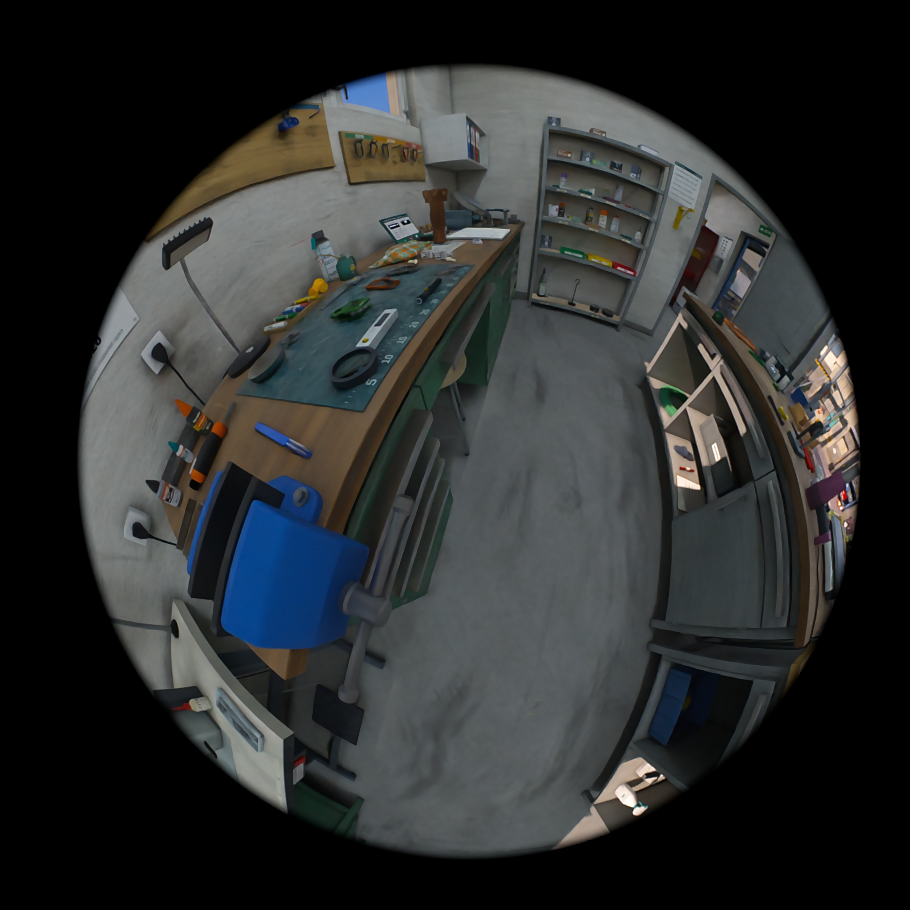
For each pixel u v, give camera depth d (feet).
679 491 3.025
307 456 0.764
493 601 2.991
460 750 1.712
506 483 3.837
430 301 1.280
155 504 0.647
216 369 1.155
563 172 2.563
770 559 0.776
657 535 3.207
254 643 0.188
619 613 2.693
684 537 2.424
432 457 1.489
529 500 3.685
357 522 0.946
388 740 1.753
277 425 0.873
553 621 2.779
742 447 2.068
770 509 0.946
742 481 2.011
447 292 1.342
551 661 2.472
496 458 4.057
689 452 3.292
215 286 0.769
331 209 1.427
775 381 1.286
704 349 2.217
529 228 4.602
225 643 1.134
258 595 0.226
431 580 3.163
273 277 1.340
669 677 1.551
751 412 1.349
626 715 1.684
